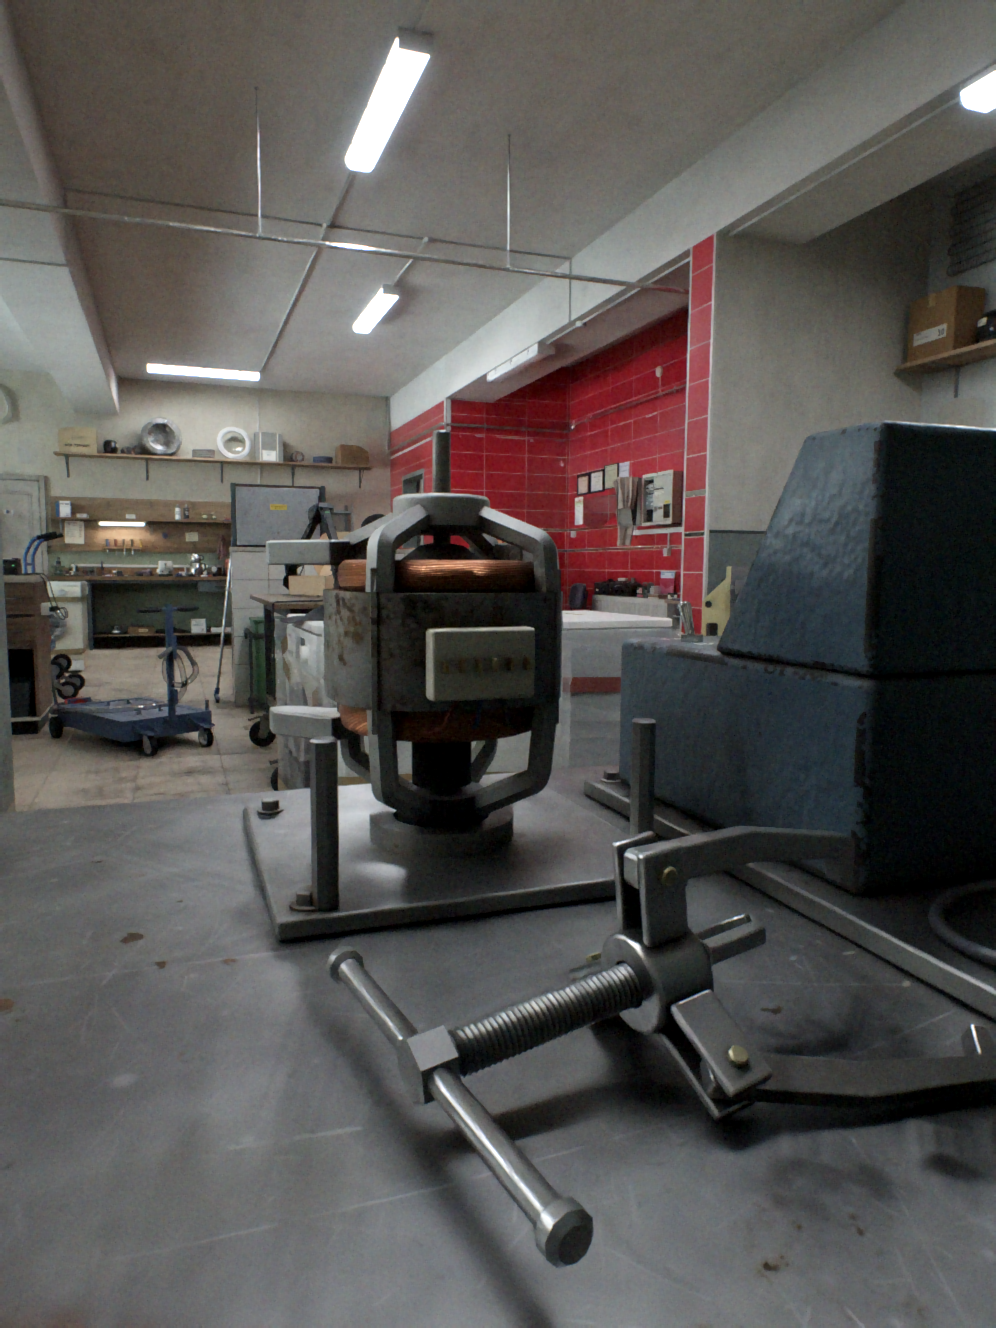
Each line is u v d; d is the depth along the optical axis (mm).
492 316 8120
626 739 592
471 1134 215
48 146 4742
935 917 362
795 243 5028
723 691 486
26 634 5223
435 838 454
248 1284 197
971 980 321
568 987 269
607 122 4580
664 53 3968
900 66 3628
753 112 4474
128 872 460
